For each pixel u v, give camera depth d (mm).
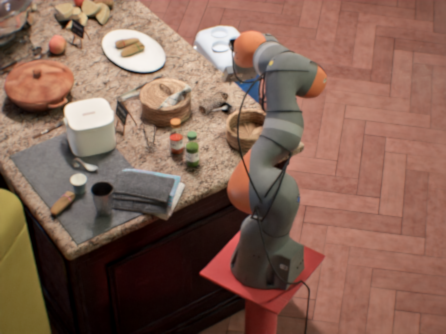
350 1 6534
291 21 6344
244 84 5440
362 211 5042
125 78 4351
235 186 3277
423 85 5844
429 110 5665
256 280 3452
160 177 3779
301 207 5064
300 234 4920
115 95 4260
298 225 4968
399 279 4693
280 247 3399
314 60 6023
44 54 4424
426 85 5845
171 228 3941
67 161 3932
